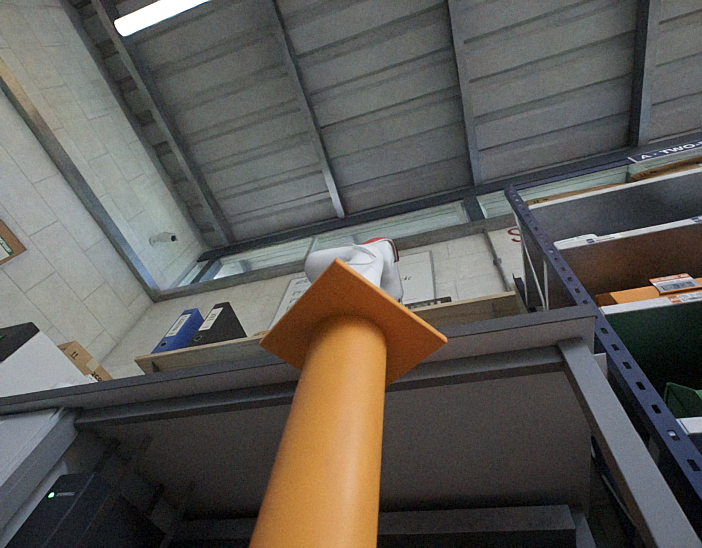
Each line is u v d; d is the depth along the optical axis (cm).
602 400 53.3
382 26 258.0
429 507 98.9
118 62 285.9
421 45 260.2
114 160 274.8
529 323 63.6
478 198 280.3
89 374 159.0
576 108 271.4
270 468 96.4
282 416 84.1
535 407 74.2
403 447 85.8
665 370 91.4
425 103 282.8
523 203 139.1
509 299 126.3
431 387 74.2
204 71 283.2
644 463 45.3
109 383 86.6
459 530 86.4
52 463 81.4
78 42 264.4
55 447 82.6
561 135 285.3
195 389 82.0
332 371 47.7
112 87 290.2
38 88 229.9
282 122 297.5
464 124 280.2
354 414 43.1
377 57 266.8
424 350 59.6
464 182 308.6
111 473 97.8
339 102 285.3
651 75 244.3
